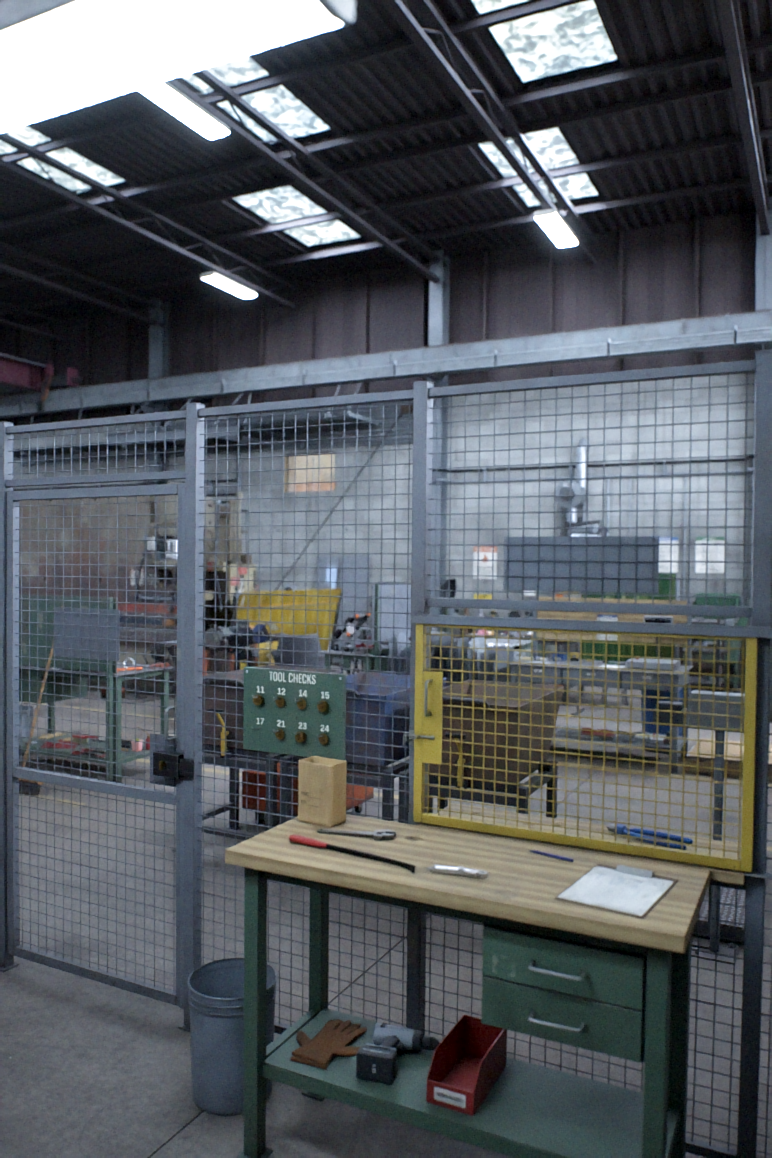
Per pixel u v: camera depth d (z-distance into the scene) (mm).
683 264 13715
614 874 2383
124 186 12712
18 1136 2679
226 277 14721
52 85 1492
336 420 15231
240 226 14182
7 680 3775
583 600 8736
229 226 14217
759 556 2412
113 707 7024
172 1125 2752
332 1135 2715
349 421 15297
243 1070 2811
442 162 11889
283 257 15534
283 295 17073
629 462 13999
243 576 12757
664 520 13767
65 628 3663
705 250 13564
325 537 16549
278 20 1310
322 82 9881
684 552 13604
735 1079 3031
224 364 17729
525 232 14254
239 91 9918
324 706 3000
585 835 2746
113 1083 2972
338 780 2831
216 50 1389
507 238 14536
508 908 2178
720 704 4007
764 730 2411
